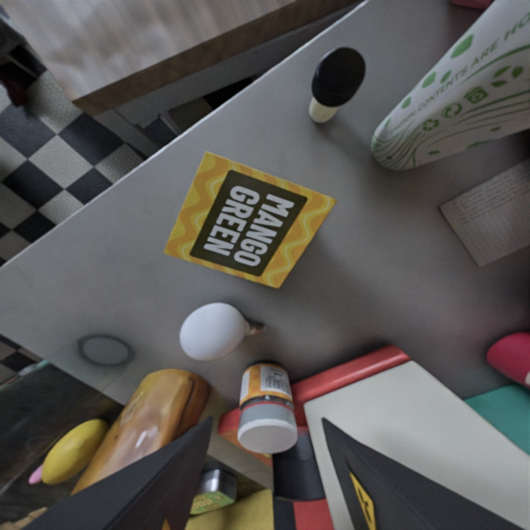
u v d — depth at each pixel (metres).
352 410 0.118
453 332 0.152
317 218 0.063
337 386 0.139
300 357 0.159
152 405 0.131
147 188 0.116
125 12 0.109
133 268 0.133
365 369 0.138
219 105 0.845
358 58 0.075
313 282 0.137
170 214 0.121
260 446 0.112
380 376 0.128
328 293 0.140
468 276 0.136
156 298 0.141
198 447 0.062
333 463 0.064
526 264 0.133
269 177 0.059
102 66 0.117
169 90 0.137
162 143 0.891
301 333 0.152
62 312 0.145
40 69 0.803
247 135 0.108
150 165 0.112
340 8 0.119
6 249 1.054
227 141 0.109
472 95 0.057
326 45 0.095
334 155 0.111
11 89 0.773
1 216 0.997
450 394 0.100
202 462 0.065
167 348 0.156
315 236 0.126
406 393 0.111
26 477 0.247
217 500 0.229
